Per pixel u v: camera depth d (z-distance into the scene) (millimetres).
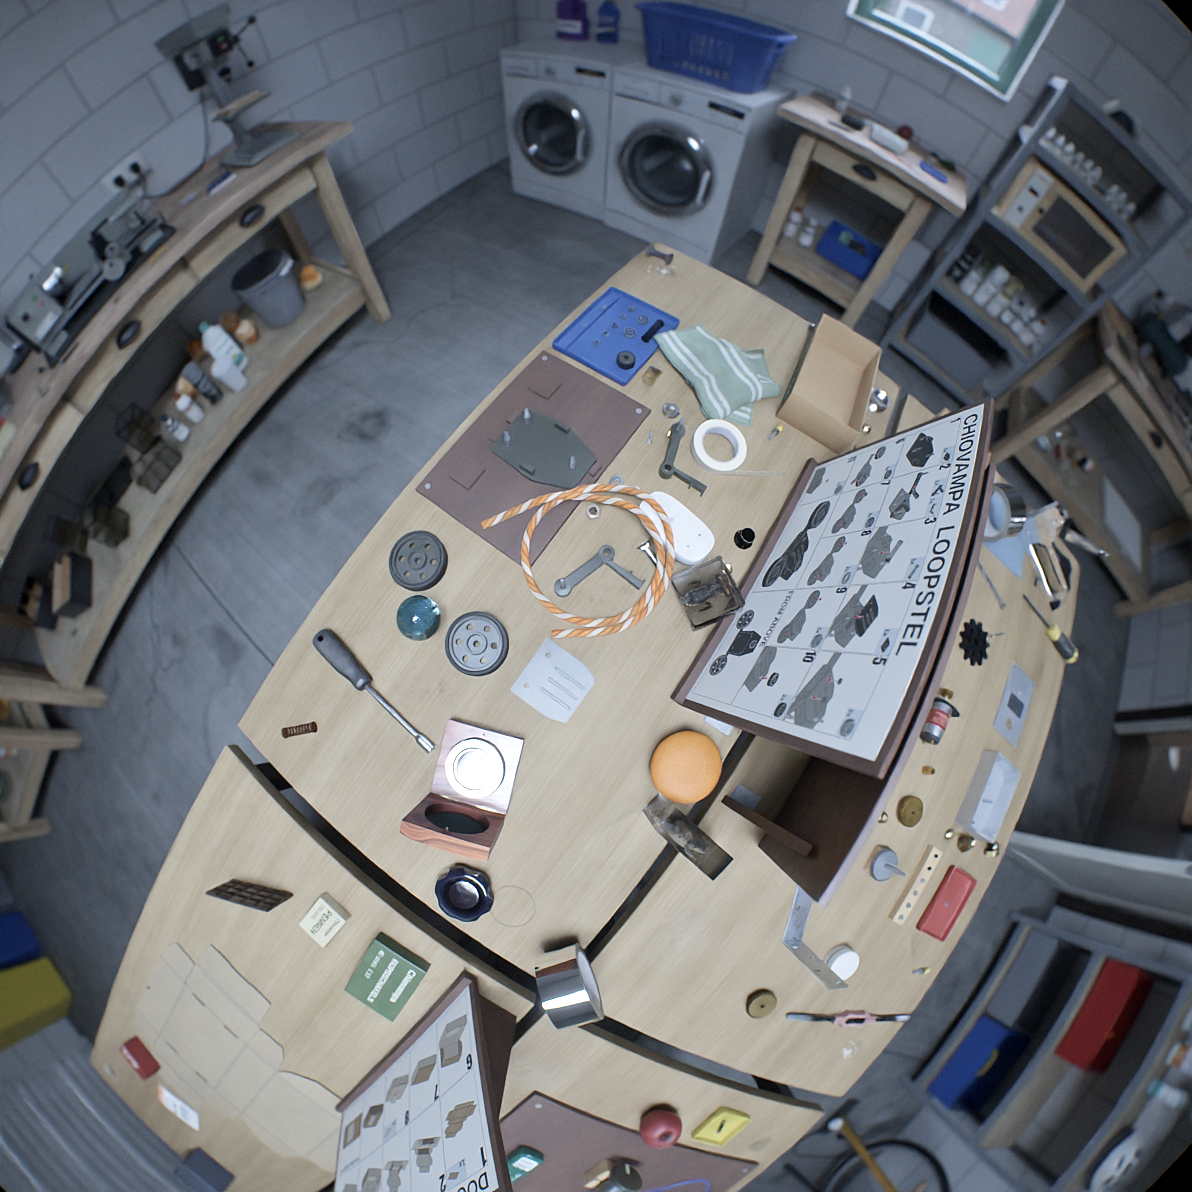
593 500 622
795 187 1250
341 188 1481
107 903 1068
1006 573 631
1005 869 1168
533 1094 422
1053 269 828
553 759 562
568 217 1905
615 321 727
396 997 448
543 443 652
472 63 1376
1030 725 562
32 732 986
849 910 503
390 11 873
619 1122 412
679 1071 441
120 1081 318
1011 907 1118
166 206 812
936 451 403
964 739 561
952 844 519
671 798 503
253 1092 381
